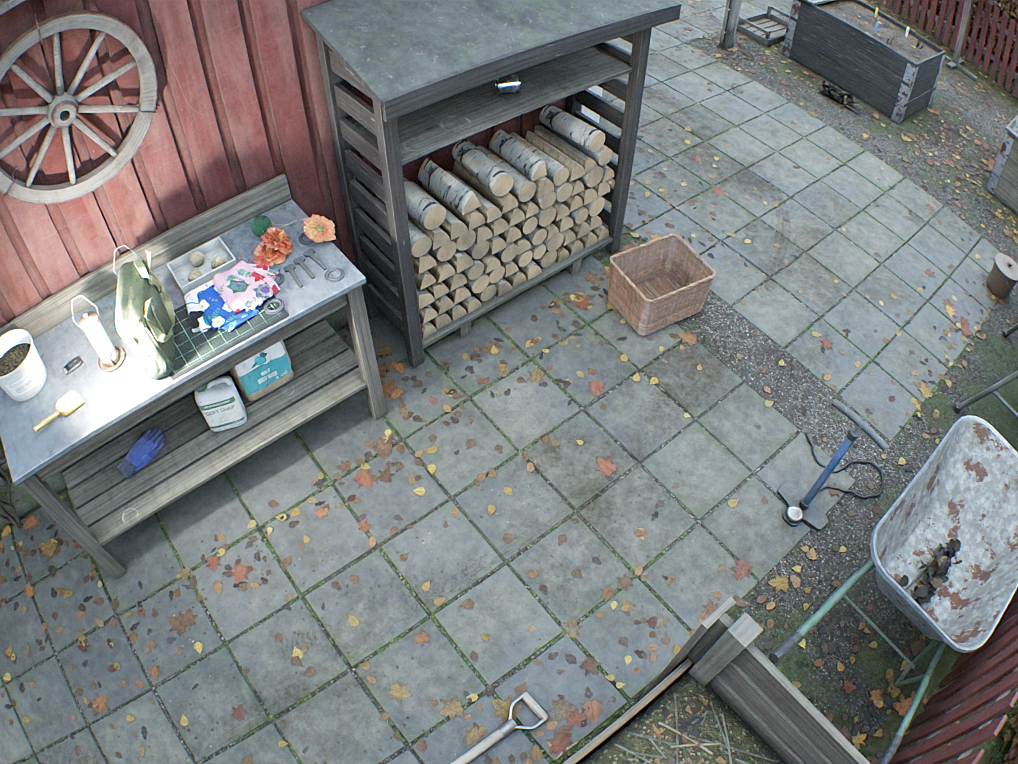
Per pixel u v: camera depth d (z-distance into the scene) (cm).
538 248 336.7
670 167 423.8
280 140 254.8
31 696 225.7
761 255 375.9
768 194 409.9
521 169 304.5
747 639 160.1
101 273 235.8
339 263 250.6
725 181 416.3
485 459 299.2
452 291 321.0
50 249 217.0
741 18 544.0
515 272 339.7
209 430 276.9
